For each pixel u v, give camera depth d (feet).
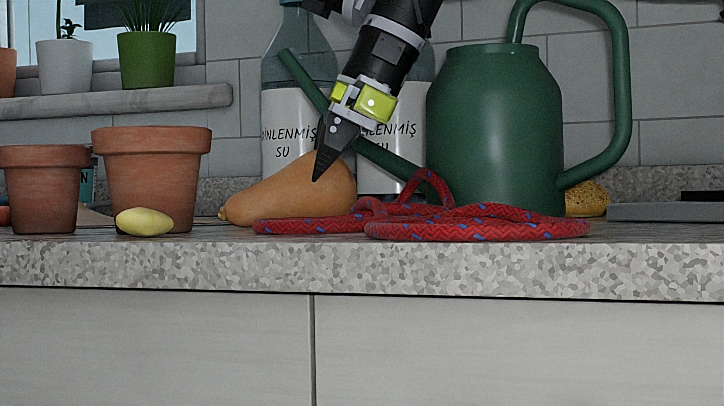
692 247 1.819
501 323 2.063
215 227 3.133
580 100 3.913
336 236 2.368
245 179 4.448
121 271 2.308
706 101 3.731
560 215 3.049
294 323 2.249
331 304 2.212
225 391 2.322
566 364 2.012
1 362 2.581
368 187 3.822
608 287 1.879
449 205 2.897
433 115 3.074
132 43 4.675
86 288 2.477
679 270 1.828
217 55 4.545
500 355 2.065
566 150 3.938
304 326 2.239
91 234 2.781
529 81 2.983
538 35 3.972
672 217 2.762
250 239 2.306
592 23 3.889
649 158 3.816
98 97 4.757
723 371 1.896
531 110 2.975
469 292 1.984
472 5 4.075
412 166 3.287
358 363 2.190
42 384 2.530
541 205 2.987
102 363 2.457
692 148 3.754
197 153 2.737
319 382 2.228
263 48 4.453
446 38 4.121
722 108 3.710
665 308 1.935
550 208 3.009
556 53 3.946
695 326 1.915
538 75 3.015
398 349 2.153
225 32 4.526
